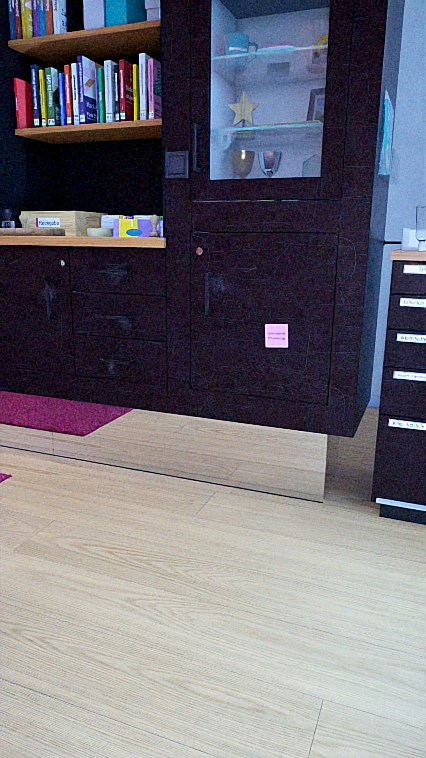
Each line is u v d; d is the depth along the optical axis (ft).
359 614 4.700
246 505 6.594
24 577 5.159
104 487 7.026
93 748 3.444
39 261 6.949
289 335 5.999
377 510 6.507
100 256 6.616
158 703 3.782
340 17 5.114
